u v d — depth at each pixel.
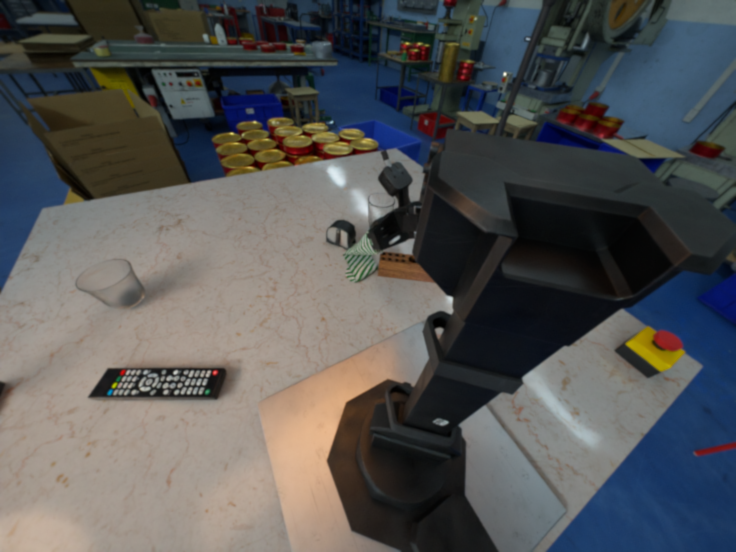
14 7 6.226
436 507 0.326
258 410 0.435
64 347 0.497
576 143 2.628
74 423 0.414
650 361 0.510
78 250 0.672
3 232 1.784
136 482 0.370
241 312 0.574
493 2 4.351
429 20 5.513
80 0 3.660
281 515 0.356
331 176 1.026
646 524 0.948
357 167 1.094
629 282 0.082
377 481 0.316
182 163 1.924
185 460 0.391
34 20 4.033
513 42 4.289
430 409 0.202
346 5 7.208
